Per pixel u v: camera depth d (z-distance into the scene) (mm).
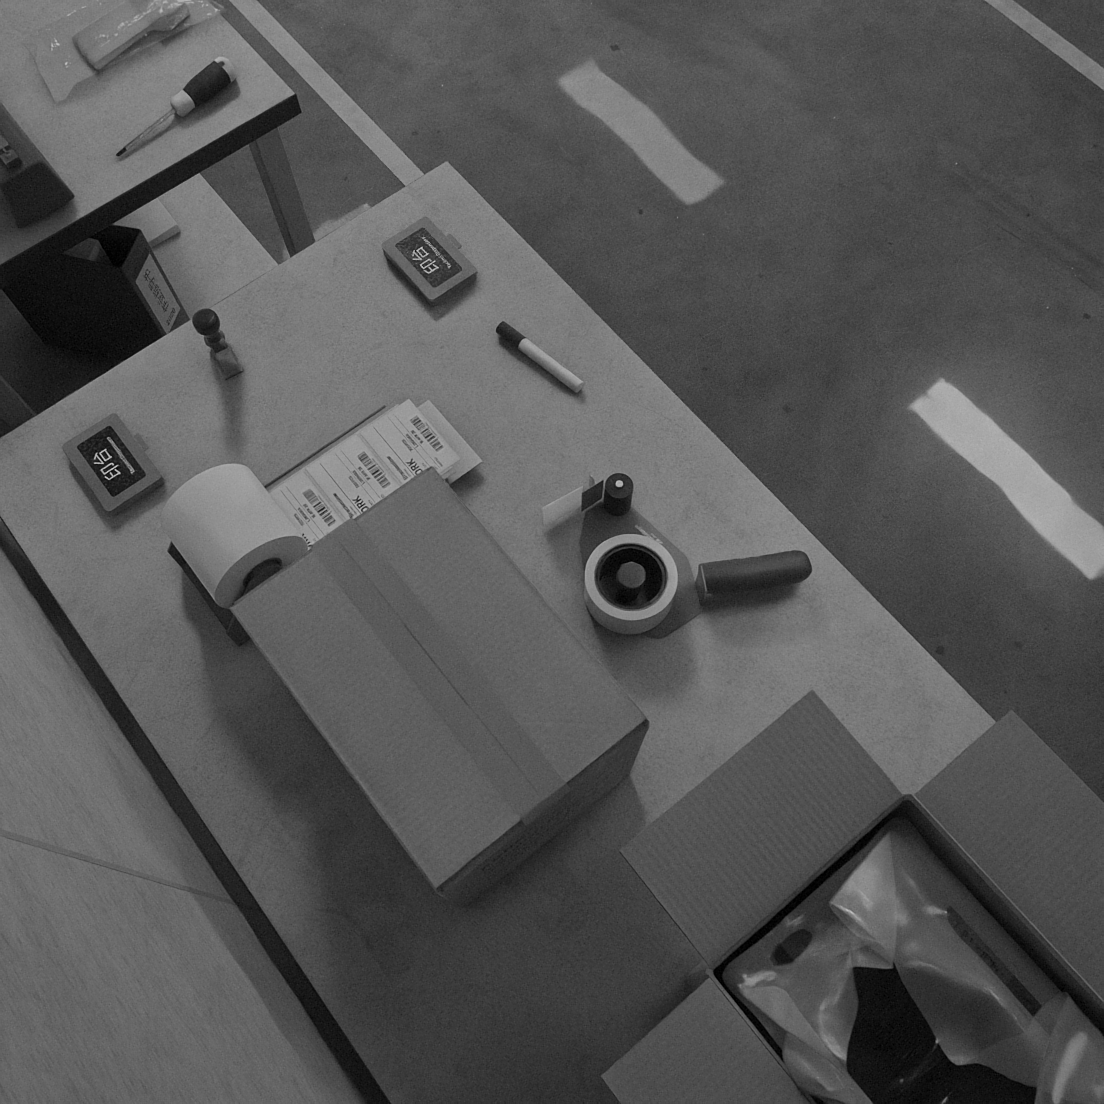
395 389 1331
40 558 1252
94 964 658
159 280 1820
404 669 961
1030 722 1921
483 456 1294
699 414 2166
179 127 1493
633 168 2403
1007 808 901
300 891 1108
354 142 2442
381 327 1365
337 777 1152
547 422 1310
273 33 2570
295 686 957
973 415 2156
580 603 1222
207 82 1488
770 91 2481
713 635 1206
